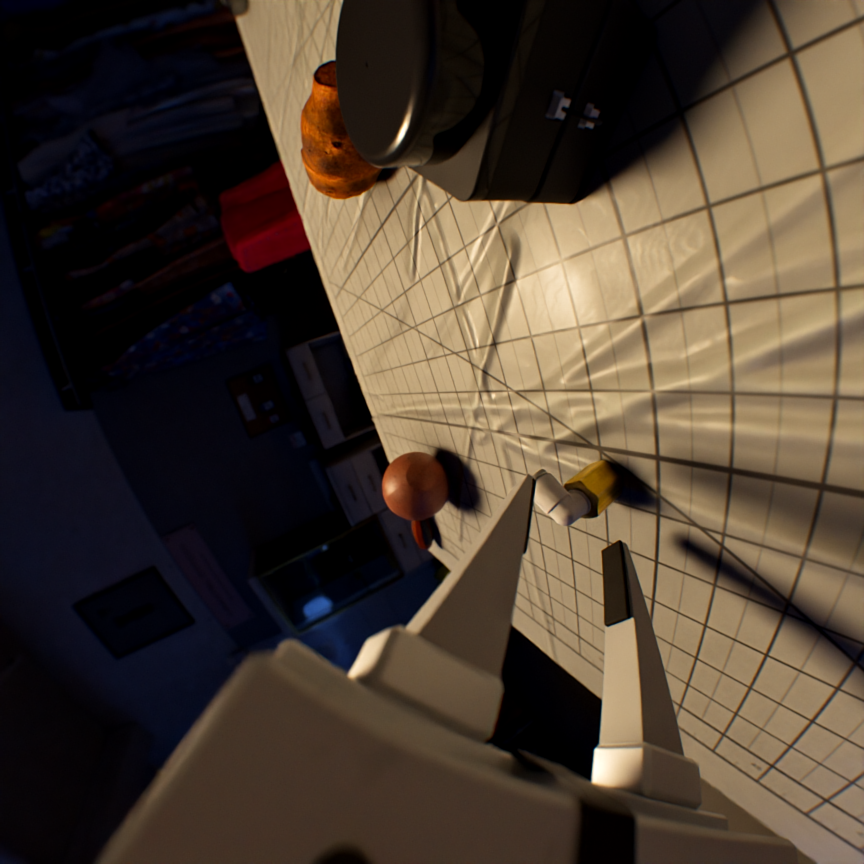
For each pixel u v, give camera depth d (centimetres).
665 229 6.5
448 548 36.3
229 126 150.1
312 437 220.0
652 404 9.1
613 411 10.7
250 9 19.7
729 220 5.0
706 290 6.3
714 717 9.6
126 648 187.2
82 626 171.0
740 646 8.1
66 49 84.7
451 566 38.5
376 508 225.2
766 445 6.2
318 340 202.0
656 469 9.8
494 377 16.3
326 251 31.1
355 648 282.8
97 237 124.1
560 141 5.9
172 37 105.0
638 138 5.7
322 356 237.6
